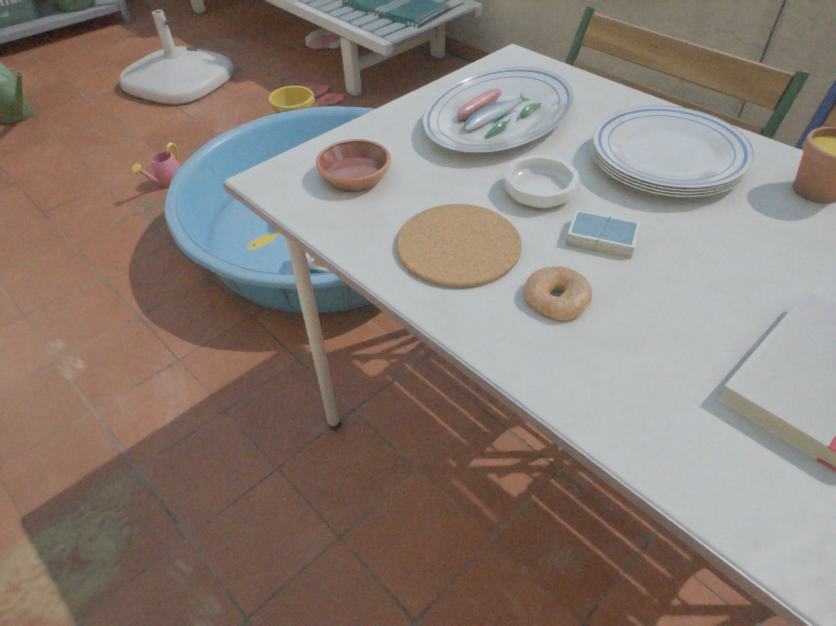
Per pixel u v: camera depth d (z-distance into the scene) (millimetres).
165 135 2566
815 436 643
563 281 820
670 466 652
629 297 826
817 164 919
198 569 1327
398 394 1633
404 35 2493
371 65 2758
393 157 1073
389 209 970
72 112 2705
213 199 2135
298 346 1756
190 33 3271
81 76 2940
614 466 653
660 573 1304
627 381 730
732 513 616
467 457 1499
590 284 845
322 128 2304
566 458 1493
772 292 828
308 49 3121
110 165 2416
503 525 1380
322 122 2292
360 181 975
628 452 664
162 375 1693
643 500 631
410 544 1354
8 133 2588
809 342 730
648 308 811
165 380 1680
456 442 1529
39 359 1741
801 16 1927
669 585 1287
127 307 1876
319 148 1097
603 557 1328
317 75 2923
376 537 1366
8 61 3054
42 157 2460
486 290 840
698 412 698
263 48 3135
